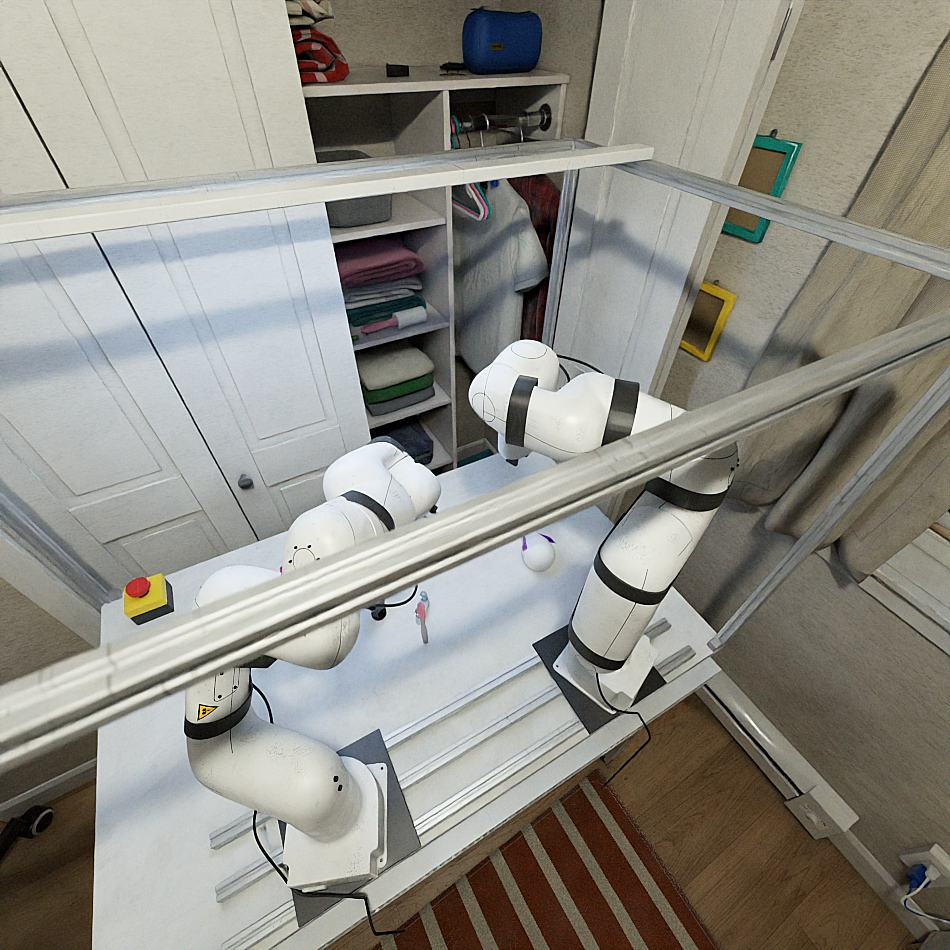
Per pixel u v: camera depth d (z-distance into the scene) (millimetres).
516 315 1451
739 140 822
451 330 1569
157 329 847
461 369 2188
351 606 191
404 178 560
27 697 154
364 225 1259
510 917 1291
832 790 1362
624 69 933
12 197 534
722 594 1483
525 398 498
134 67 637
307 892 634
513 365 539
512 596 987
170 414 955
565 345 1395
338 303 985
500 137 1582
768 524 1084
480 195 1358
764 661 1427
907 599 975
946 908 1180
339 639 444
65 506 970
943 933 1177
